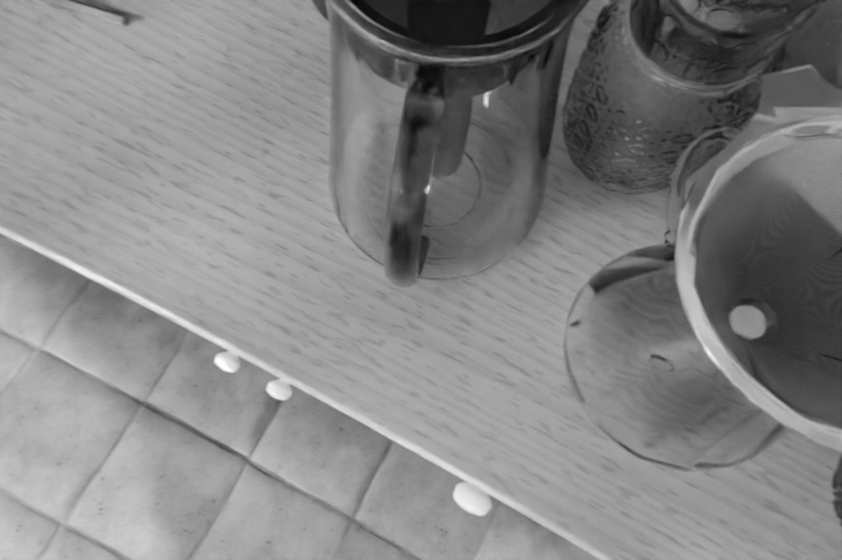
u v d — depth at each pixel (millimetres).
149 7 505
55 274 1383
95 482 1278
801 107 268
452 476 1284
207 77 491
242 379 1329
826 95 269
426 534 1256
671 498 417
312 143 478
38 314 1361
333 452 1294
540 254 458
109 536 1254
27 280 1380
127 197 465
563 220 464
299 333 441
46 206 463
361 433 1303
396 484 1279
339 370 435
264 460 1289
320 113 484
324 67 494
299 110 485
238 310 445
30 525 1260
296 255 456
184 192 467
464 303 448
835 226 297
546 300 449
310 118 483
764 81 272
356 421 1309
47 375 1329
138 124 480
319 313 445
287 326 443
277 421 1308
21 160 472
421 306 447
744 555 410
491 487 417
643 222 464
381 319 444
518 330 443
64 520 1266
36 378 1327
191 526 1258
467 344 440
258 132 480
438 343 440
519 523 1263
